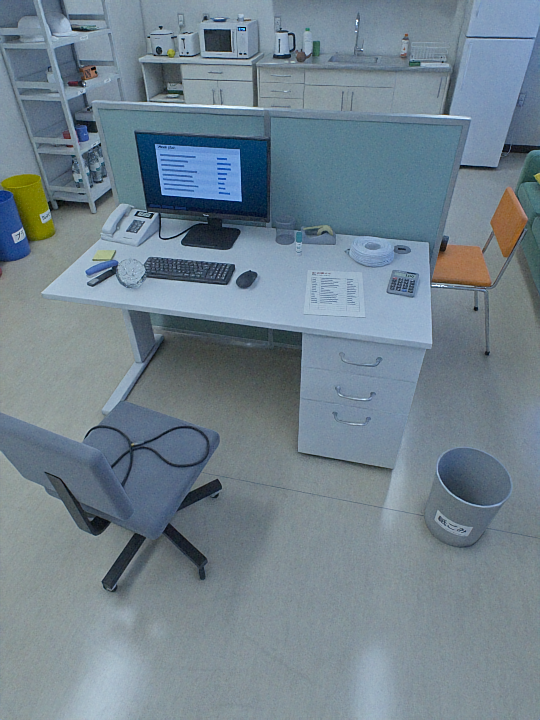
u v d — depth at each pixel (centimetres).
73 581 165.4
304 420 188.6
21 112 356.4
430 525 175.9
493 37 400.1
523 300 292.4
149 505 138.0
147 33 510.2
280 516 183.2
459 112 435.5
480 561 168.7
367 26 461.7
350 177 190.3
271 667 144.7
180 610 157.6
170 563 169.8
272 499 189.0
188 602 159.5
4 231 324.3
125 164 209.3
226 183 184.8
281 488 192.8
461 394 231.8
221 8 479.9
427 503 178.0
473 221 377.5
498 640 149.4
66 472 111.4
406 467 199.7
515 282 308.2
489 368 245.8
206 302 167.5
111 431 159.5
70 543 176.1
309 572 166.6
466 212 390.5
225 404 229.0
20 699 139.4
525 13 380.6
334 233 199.9
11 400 233.1
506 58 402.0
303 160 190.3
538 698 137.8
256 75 482.3
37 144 373.2
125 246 200.4
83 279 180.6
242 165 179.2
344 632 151.8
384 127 175.7
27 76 356.6
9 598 161.3
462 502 154.1
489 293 298.9
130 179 213.5
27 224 353.4
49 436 106.6
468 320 277.6
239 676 143.0
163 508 137.3
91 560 171.0
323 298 168.1
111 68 460.8
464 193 420.6
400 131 175.3
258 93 471.3
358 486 193.0
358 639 150.2
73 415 224.9
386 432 182.1
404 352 155.5
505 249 218.7
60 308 293.1
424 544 173.8
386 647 148.4
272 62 452.1
